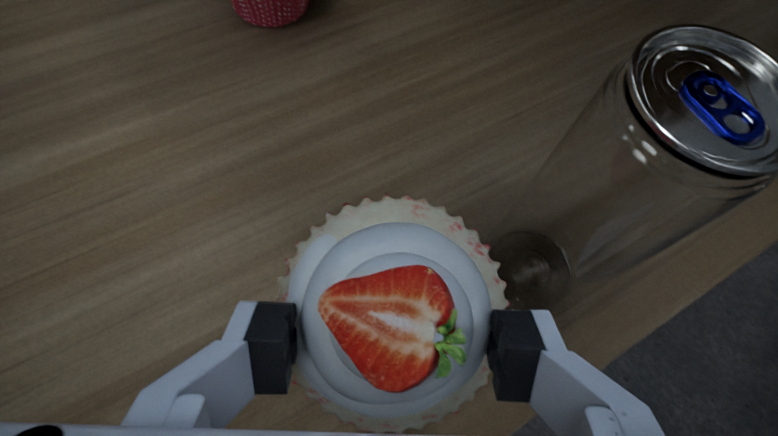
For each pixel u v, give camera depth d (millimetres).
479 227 293
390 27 358
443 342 103
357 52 344
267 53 336
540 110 338
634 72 142
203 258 267
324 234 139
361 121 318
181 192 283
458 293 123
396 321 108
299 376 140
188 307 255
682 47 154
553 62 359
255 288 263
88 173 283
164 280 260
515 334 120
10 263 256
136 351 243
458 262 129
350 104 324
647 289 286
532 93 344
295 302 136
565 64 360
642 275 289
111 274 258
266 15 335
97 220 271
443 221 141
